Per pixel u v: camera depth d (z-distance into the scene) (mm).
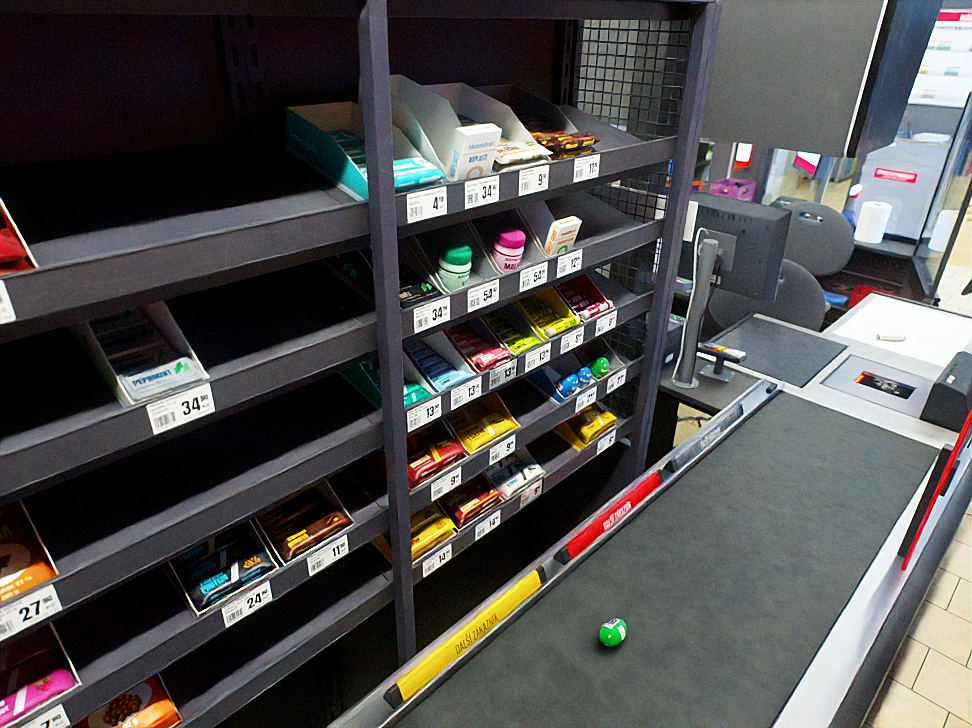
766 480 1659
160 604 912
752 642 1228
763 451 1769
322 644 1067
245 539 987
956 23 5458
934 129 5809
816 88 1589
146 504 844
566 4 991
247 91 960
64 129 827
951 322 2546
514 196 1026
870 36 1479
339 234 815
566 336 1277
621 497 1586
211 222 790
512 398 1405
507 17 916
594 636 1233
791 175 7448
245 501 853
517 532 2040
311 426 1006
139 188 820
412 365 1102
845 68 1533
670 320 2222
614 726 1078
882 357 2272
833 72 1553
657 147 1278
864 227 3528
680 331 2205
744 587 1346
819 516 1543
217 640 1048
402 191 898
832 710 1089
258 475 915
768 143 1708
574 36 1433
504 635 1231
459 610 1949
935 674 2109
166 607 910
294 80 1021
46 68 793
